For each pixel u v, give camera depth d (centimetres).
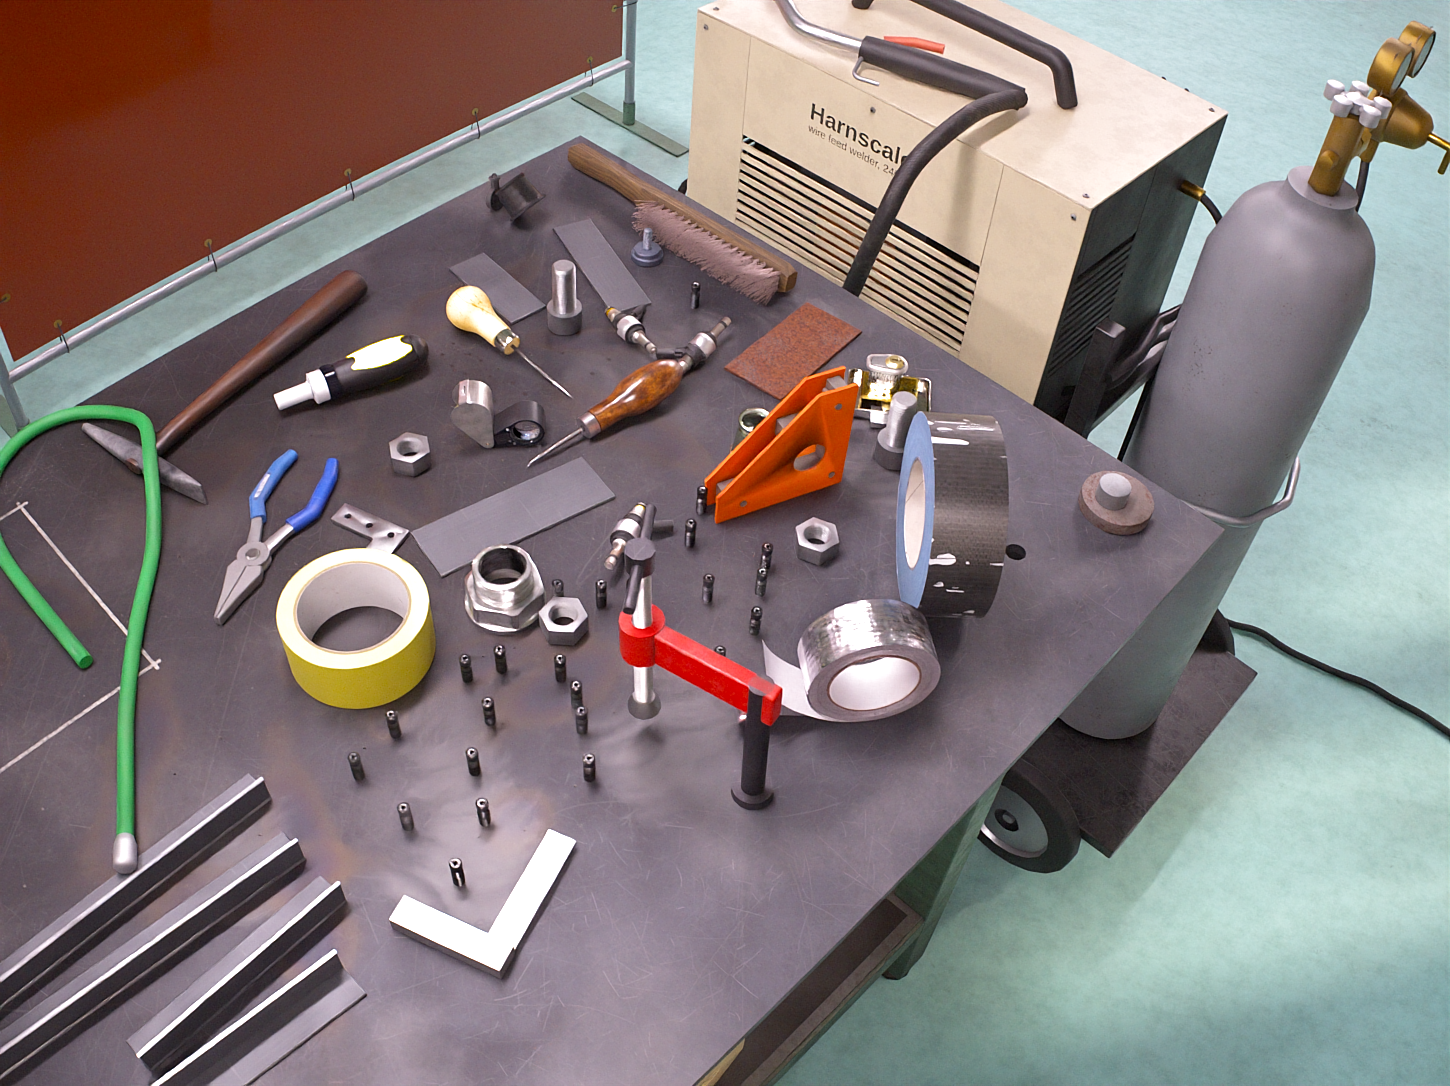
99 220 205.2
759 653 95.9
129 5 185.9
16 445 103.2
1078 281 131.4
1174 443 139.1
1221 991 170.9
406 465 103.8
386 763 88.1
